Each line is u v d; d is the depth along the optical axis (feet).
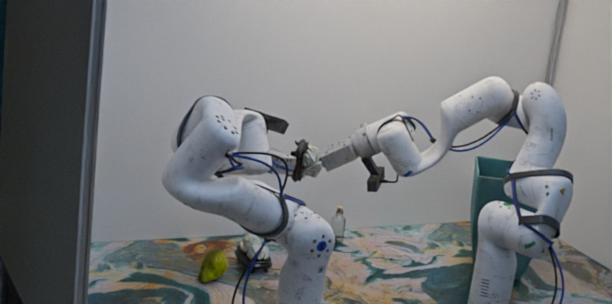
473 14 9.994
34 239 7.366
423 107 10.072
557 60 10.521
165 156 9.071
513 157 10.741
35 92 7.239
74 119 6.320
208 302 8.194
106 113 8.721
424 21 9.781
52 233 6.883
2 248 8.421
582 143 10.231
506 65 10.346
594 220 10.099
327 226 7.219
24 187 7.617
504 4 10.113
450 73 10.086
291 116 9.484
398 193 10.254
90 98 6.092
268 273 8.876
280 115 9.433
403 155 8.461
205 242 9.355
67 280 6.564
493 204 8.044
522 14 10.242
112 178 8.921
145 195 9.102
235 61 9.082
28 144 7.467
